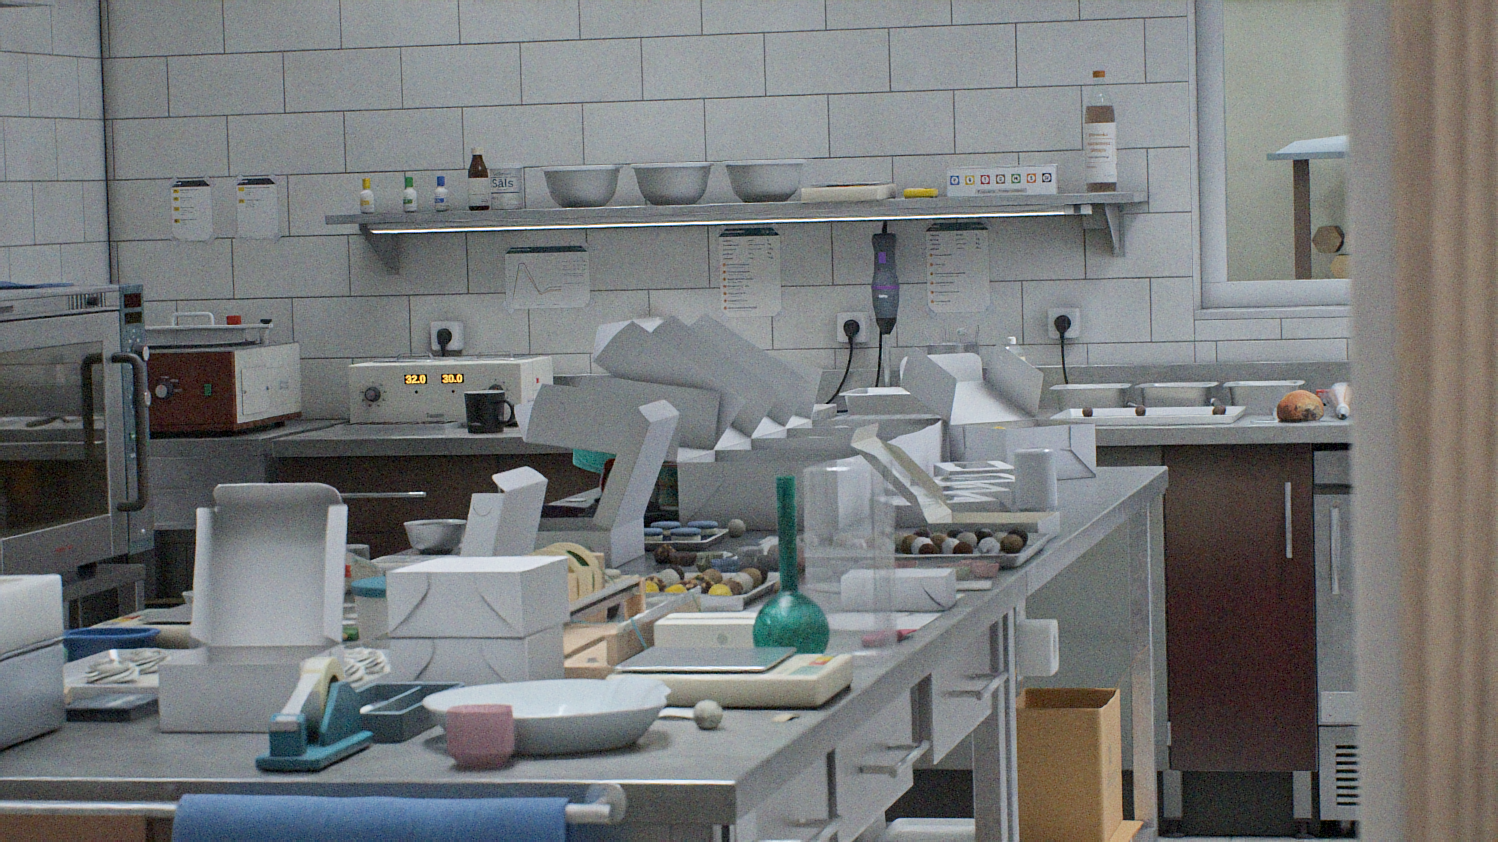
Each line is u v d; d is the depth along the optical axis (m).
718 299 8.836
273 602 3.873
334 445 8.333
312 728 3.530
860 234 8.750
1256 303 8.747
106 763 3.538
